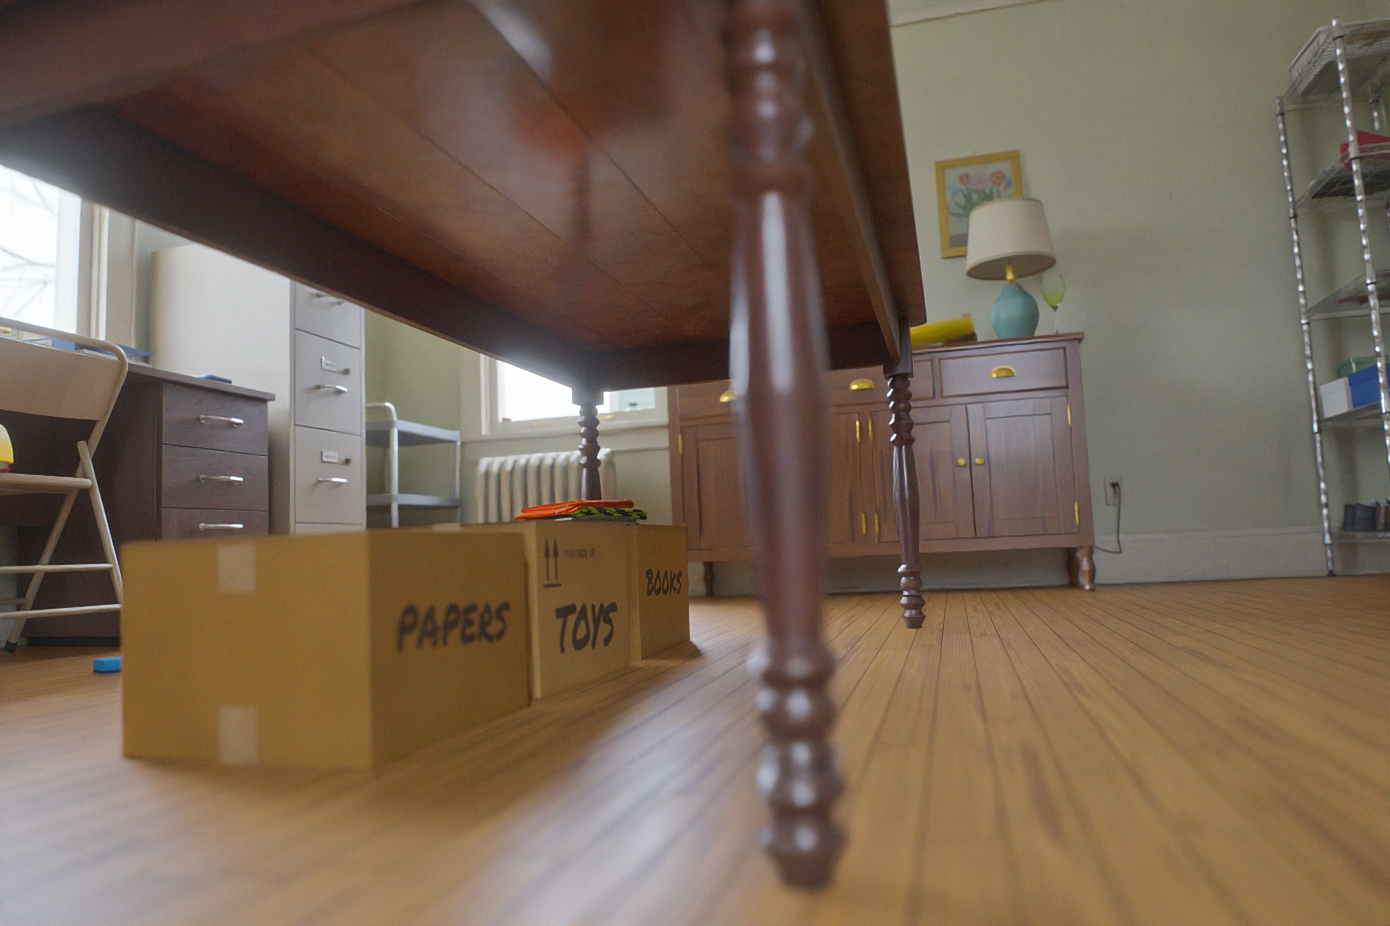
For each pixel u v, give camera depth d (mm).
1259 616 1973
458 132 1109
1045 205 3654
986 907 500
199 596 975
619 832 668
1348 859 534
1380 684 1091
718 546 3441
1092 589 3064
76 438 2520
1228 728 905
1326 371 3321
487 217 1395
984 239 3364
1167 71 3555
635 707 1204
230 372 2977
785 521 548
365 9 682
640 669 1589
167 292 3082
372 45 908
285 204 1291
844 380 3340
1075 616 2201
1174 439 3456
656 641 1828
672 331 2185
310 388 3000
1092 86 3634
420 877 587
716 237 1533
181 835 692
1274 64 3444
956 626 2099
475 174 1236
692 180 1289
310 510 2962
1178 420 3457
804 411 550
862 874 561
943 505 3224
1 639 2540
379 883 578
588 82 1004
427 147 1145
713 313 2033
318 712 923
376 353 4431
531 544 1334
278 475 2891
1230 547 3357
